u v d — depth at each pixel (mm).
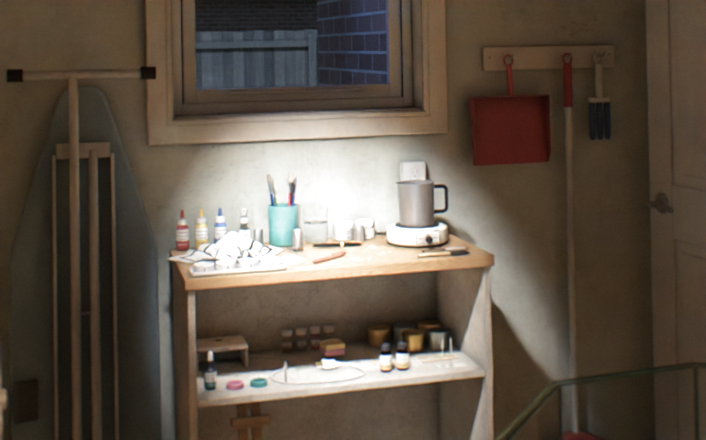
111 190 2855
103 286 2820
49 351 2761
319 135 3068
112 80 2927
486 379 2784
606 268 3331
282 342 2972
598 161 3329
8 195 2848
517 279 3248
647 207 3374
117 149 2879
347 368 2817
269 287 3010
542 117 3244
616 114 3349
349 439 3067
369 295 3090
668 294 3196
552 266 3281
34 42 2873
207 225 2949
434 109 3170
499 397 3226
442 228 2923
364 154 3121
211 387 2656
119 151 2880
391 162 3144
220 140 2990
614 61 3333
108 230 2844
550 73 3289
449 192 3192
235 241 2801
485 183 3224
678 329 3164
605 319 3327
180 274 2653
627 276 3351
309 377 2747
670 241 3183
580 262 3307
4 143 2847
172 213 2966
